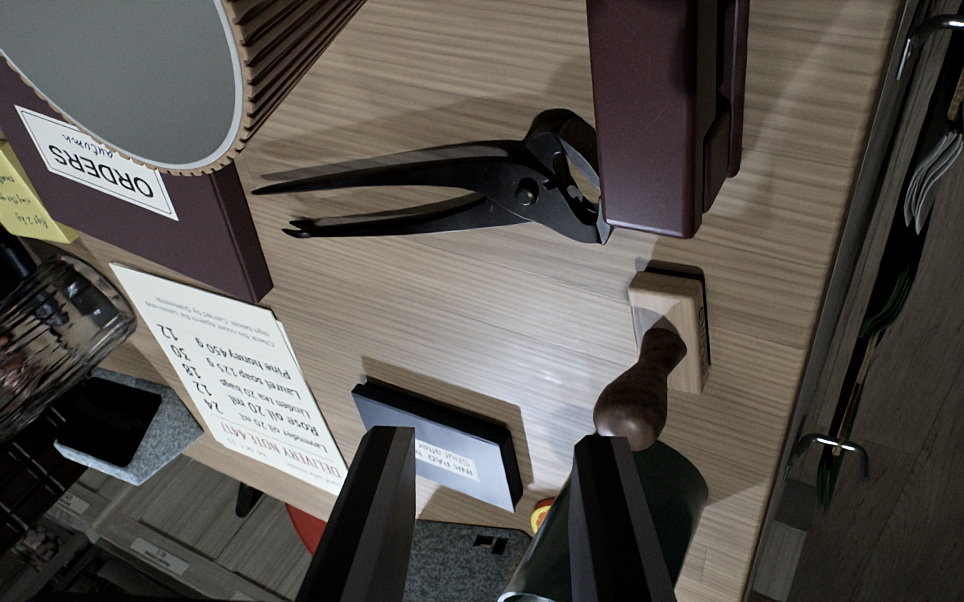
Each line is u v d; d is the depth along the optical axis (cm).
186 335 57.7
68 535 202.2
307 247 42.6
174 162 22.1
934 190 44.8
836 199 25.7
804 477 181.0
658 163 22.6
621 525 11.2
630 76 21.2
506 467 45.8
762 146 25.7
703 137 22.5
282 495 72.1
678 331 30.9
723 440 36.6
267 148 38.4
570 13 25.8
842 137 24.2
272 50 18.6
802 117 24.4
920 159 41.4
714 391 34.7
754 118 25.2
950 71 43.0
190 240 44.8
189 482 207.9
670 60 20.4
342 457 59.5
